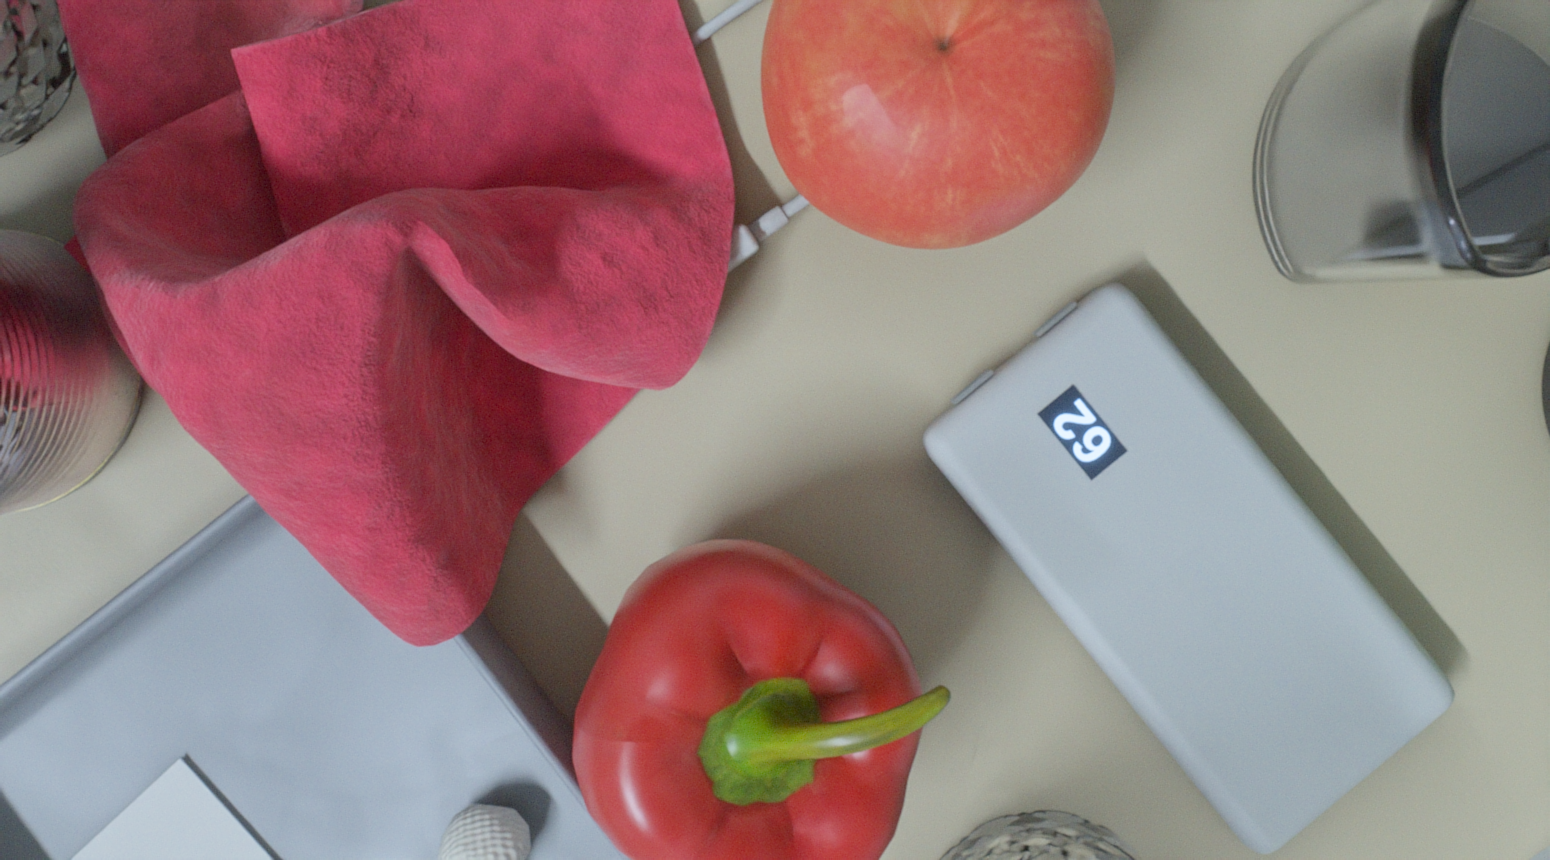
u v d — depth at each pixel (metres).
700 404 0.389
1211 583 0.371
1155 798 0.385
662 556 0.388
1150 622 0.371
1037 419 0.373
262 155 0.363
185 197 0.354
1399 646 0.371
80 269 0.378
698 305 0.366
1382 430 0.389
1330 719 0.370
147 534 0.388
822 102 0.320
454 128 0.385
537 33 0.389
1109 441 0.372
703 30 0.389
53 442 0.350
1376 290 0.390
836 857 0.323
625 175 0.388
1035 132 0.316
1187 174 0.391
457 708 0.384
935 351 0.390
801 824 0.325
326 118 0.365
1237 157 0.391
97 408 0.366
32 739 0.384
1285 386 0.389
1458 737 0.386
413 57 0.381
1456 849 0.385
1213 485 0.372
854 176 0.324
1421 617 0.387
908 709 0.307
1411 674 0.371
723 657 0.322
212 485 0.389
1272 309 0.390
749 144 0.392
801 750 0.311
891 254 0.391
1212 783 0.370
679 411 0.389
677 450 0.389
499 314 0.340
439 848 0.382
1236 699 0.370
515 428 0.383
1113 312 0.374
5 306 0.329
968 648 0.387
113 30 0.368
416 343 0.348
